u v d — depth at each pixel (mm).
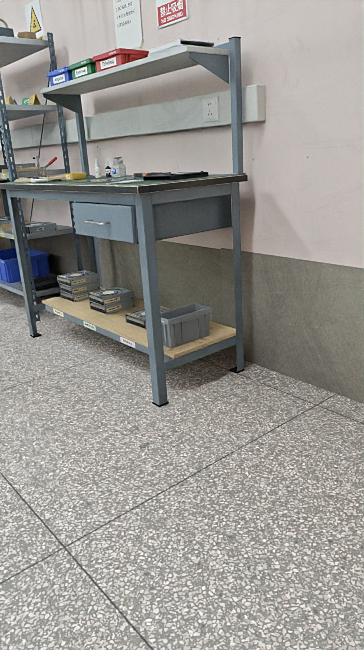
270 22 1718
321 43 1596
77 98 2599
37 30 2909
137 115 2328
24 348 2553
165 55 1734
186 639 976
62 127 2849
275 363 2102
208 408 1846
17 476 1516
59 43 2768
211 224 1914
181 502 1359
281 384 1997
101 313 2428
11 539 1264
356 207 1645
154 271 1728
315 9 1583
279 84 1753
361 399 1814
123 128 2436
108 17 2384
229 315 2247
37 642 989
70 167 3019
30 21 2944
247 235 2049
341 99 1591
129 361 2311
